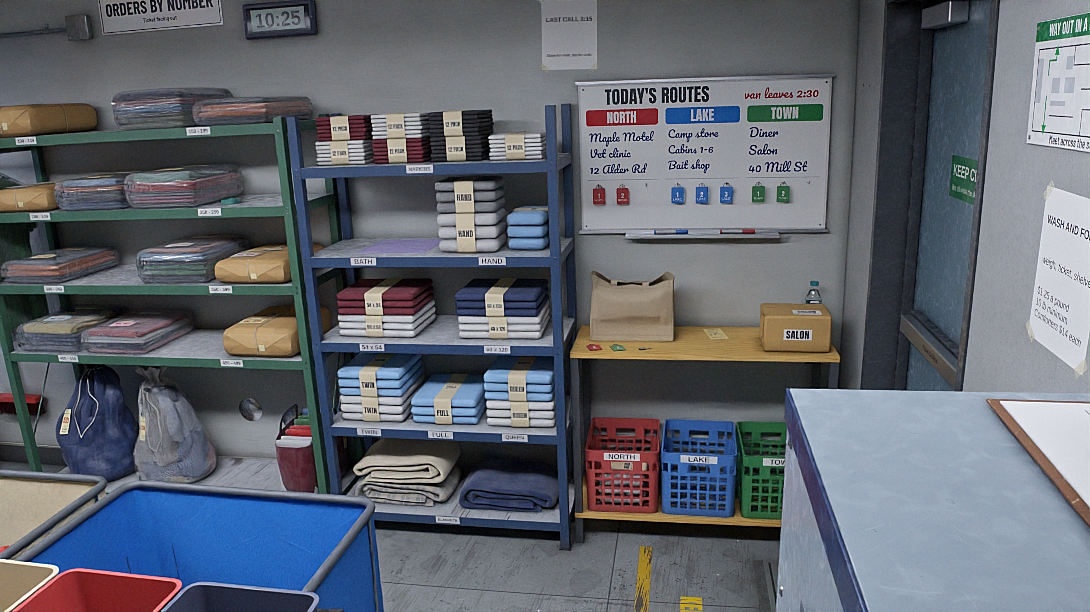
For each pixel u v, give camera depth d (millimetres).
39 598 1529
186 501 2192
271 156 3332
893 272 2604
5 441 4017
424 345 2972
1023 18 1433
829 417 621
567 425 3066
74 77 3390
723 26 2891
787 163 2968
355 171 2834
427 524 3330
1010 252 1506
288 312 3328
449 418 3097
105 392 3500
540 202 3188
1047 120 1337
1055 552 425
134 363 3223
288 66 3213
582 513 3106
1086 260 1208
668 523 3263
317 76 3204
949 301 2255
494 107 3116
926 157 2470
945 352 2149
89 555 2047
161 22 3250
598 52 2993
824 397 662
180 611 1515
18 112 3017
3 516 2339
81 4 3293
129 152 3441
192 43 3256
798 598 612
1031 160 1410
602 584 2870
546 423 3037
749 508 2999
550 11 2980
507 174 3180
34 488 2287
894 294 2623
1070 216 1260
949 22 2100
